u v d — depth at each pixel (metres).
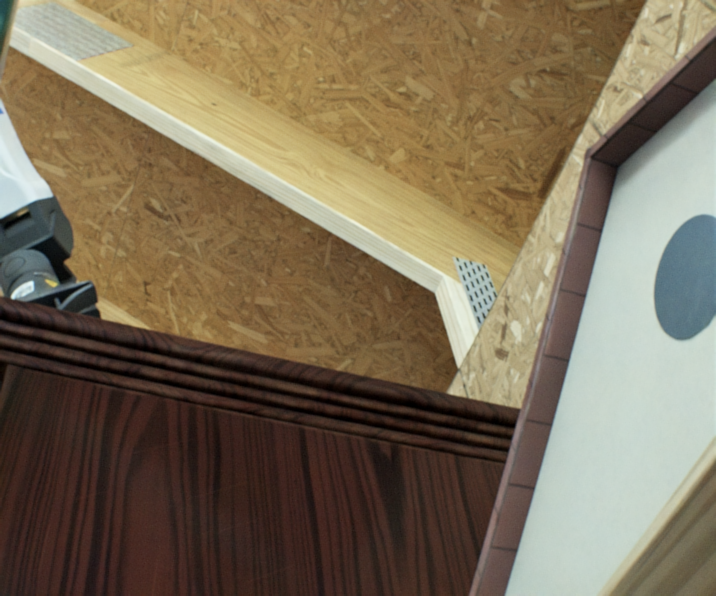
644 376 0.442
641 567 0.413
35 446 0.692
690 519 0.399
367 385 0.851
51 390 0.744
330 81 1.803
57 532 0.638
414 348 1.928
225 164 1.679
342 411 0.835
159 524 0.676
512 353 1.259
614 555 0.430
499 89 1.673
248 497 0.729
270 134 1.773
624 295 0.474
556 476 0.495
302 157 1.741
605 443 0.460
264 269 2.014
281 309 2.031
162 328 2.189
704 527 0.403
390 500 0.781
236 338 2.108
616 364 0.467
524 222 1.740
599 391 0.476
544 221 1.257
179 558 0.658
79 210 2.174
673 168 0.457
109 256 2.182
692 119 0.450
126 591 0.620
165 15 1.902
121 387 0.775
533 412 0.509
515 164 1.709
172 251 2.100
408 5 1.688
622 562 0.420
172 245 2.094
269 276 2.014
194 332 2.152
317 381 0.838
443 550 0.755
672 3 1.065
